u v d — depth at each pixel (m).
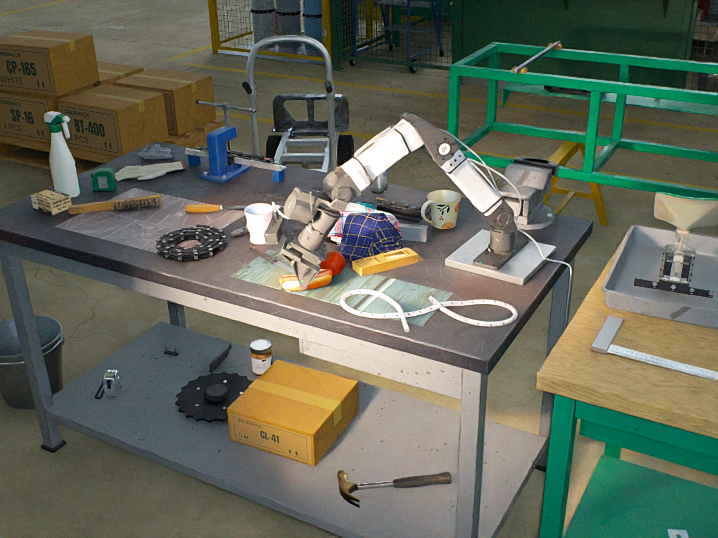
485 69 3.711
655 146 3.980
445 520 2.292
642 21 6.023
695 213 1.965
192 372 2.954
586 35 6.255
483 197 2.044
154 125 5.193
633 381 1.679
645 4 5.967
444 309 1.930
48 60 5.083
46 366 3.009
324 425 2.502
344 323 1.912
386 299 1.980
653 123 5.886
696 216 1.970
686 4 5.824
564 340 1.820
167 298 2.243
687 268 2.006
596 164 3.773
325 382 2.674
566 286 2.406
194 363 3.004
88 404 2.798
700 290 1.939
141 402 2.802
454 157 1.961
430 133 1.899
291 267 2.150
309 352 2.139
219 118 5.725
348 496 2.349
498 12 6.510
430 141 1.908
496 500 2.356
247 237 2.322
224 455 2.553
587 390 1.669
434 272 2.114
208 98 5.586
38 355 2.700
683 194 3.506
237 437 2.594
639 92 3.425
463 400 1.886
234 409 2.558
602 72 6.309
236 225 2.395
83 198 2.601
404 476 2.453
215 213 2.473
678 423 1.600
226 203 2.541
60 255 2.322
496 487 2.403
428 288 2.036
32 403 3.050
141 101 5.053
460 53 6.785
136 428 2.678
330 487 2.418
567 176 3.724
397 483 2.396
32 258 2.466
